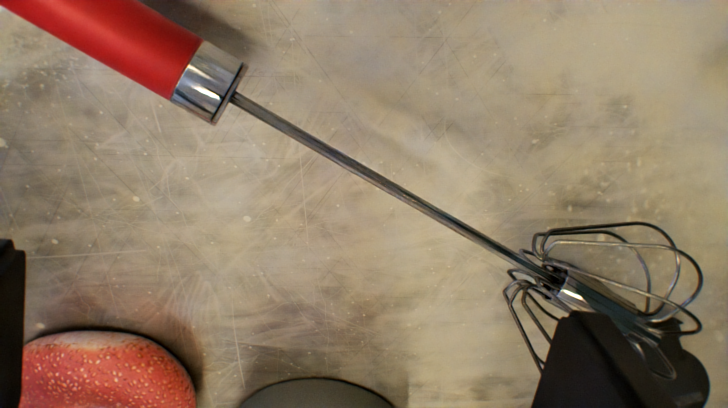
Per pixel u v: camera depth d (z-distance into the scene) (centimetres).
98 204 30.4
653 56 24.9
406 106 26.7
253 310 33.7
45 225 31.3
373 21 24.7
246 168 28.8
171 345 35.6
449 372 35.6
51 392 33.9
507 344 34.1
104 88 27.0
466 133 27.2
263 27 25.1
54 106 27.6
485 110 26.6
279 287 32.7
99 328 35.1
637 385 10.3
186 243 31.4
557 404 12.1
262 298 33.2
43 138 28.5
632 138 26.9
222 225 30.7
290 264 31.8
